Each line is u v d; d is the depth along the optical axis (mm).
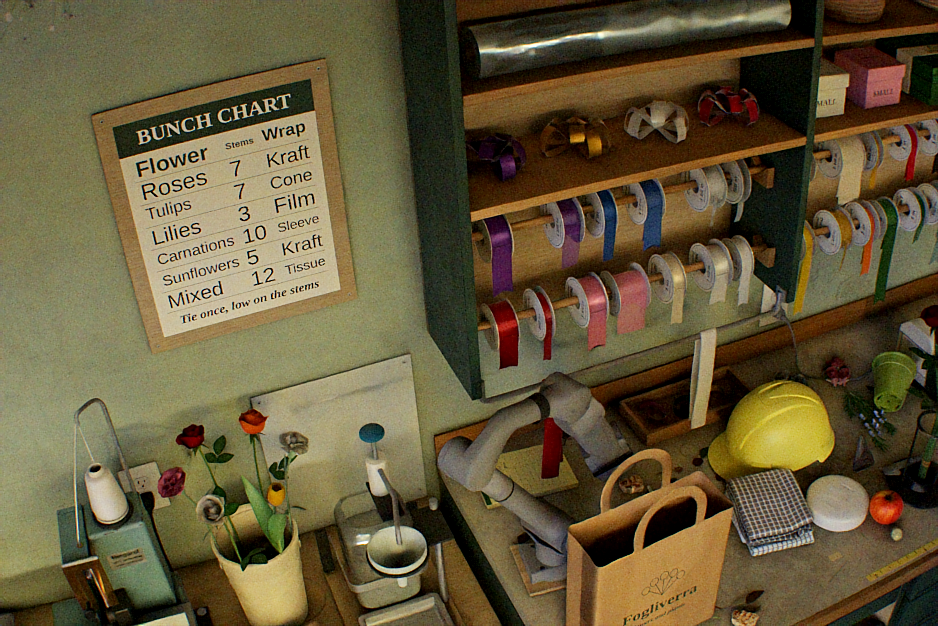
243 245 1735
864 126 1819
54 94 1463
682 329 2267
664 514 1702
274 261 1776
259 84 1587
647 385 2307
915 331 2238
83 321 1697
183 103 1553
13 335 1653
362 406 2030
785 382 2061
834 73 1807
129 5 1436
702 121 1827
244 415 1833
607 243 1832
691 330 2280
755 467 2031
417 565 1696
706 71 1893
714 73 1903
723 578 1853
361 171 1755
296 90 1618
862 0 1689
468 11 1550
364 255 1850
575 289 1888
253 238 1735
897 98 1899
